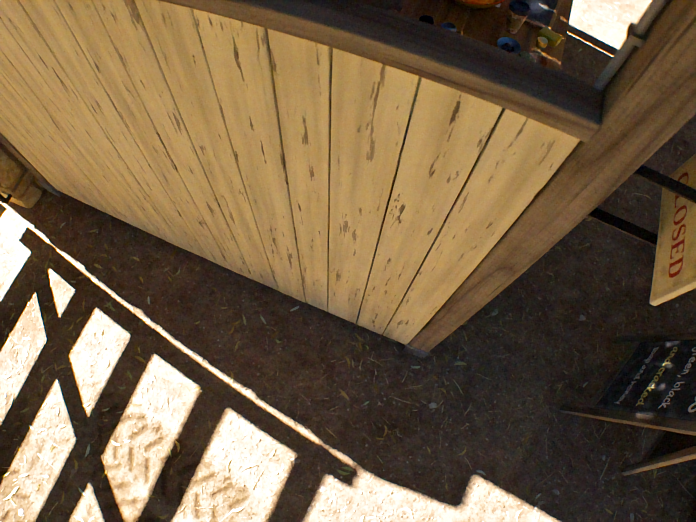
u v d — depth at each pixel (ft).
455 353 6.801
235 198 4.338
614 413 5.389
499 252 3.118
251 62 2.452
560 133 1.982
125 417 6.287
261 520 5.818
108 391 6.421
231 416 6.368
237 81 2.662
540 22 5.391
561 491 6.008
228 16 2.099
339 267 4.834
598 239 7.610
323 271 5.175
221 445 6.201
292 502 5.929
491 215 2.819
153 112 3.440
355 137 2.701
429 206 3.042
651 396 5.118
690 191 2.041
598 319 7.051
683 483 6.019
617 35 9.755
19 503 5.698
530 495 5.996
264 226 4.675
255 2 1.984
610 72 1.737
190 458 6.107
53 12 2.704
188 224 5.781
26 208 7.569
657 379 5.282
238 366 6.651
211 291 7.081
